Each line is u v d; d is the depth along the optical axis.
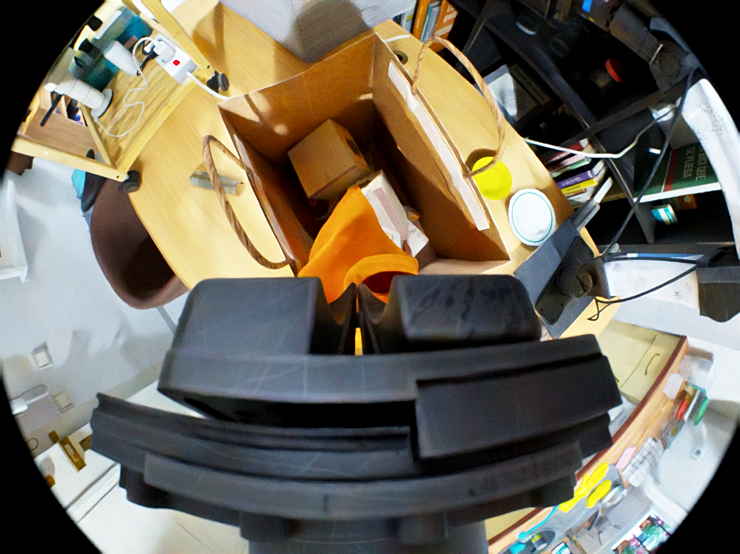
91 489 0.386
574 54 0.431
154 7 0.192
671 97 0.135
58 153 0.230
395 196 0.419
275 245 0.531
